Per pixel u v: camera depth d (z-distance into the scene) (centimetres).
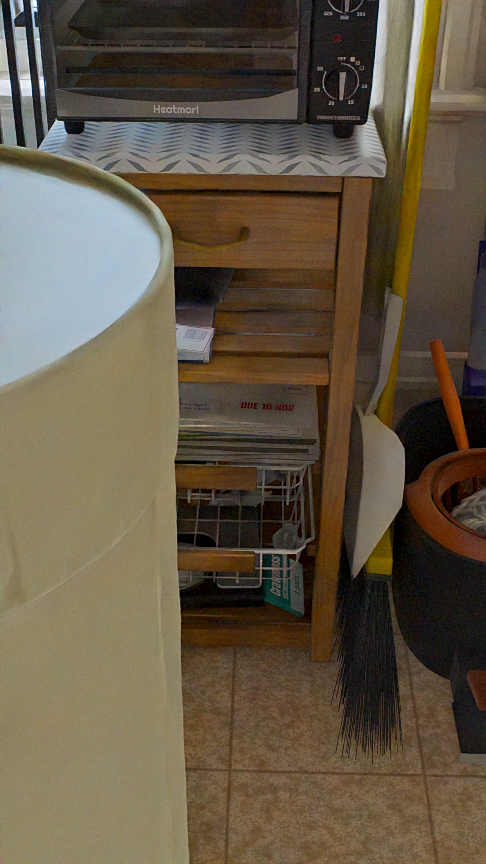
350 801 121.6
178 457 122.3
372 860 114.8
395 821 119.2
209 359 115.4
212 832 117.8
